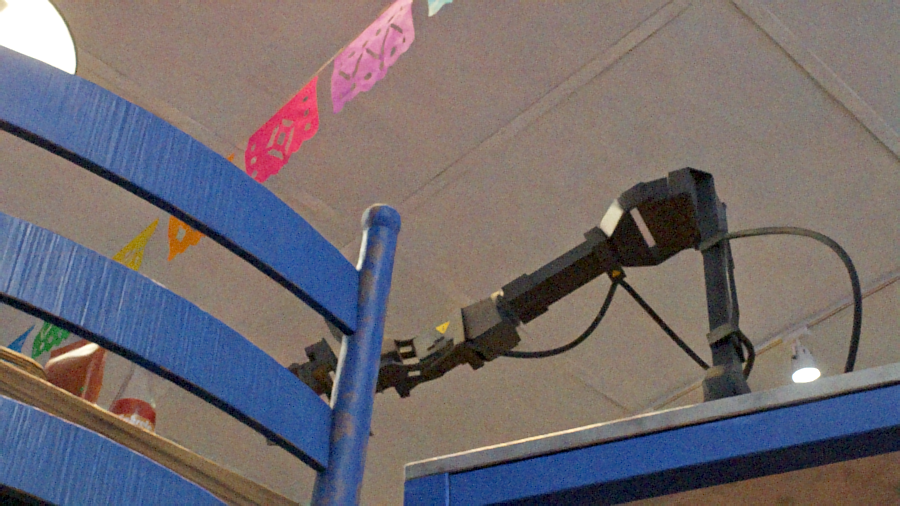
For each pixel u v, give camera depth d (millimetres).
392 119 3240
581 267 1421
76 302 785
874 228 3528
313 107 2776
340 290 968
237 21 3015
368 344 957
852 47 3067
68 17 3008
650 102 3196
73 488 732
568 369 3994
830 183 3402
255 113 3226
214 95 3183
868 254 3606
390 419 4202
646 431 956
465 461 996
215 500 807
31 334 3880
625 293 3733
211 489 1019
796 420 918
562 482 954
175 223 3081
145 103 3197
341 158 3339
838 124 3248
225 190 910
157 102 3194
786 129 3261
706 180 1395
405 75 3134
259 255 904
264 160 2866
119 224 3525
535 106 3201
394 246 1027
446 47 3070
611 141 3293
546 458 973
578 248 1423
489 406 4147
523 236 3556
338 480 884
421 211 3484
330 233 3549
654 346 3915
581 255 1414
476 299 3755
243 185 929
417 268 3648
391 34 2632
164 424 4226
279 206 951
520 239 3565
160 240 3572
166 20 3014
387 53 2629
